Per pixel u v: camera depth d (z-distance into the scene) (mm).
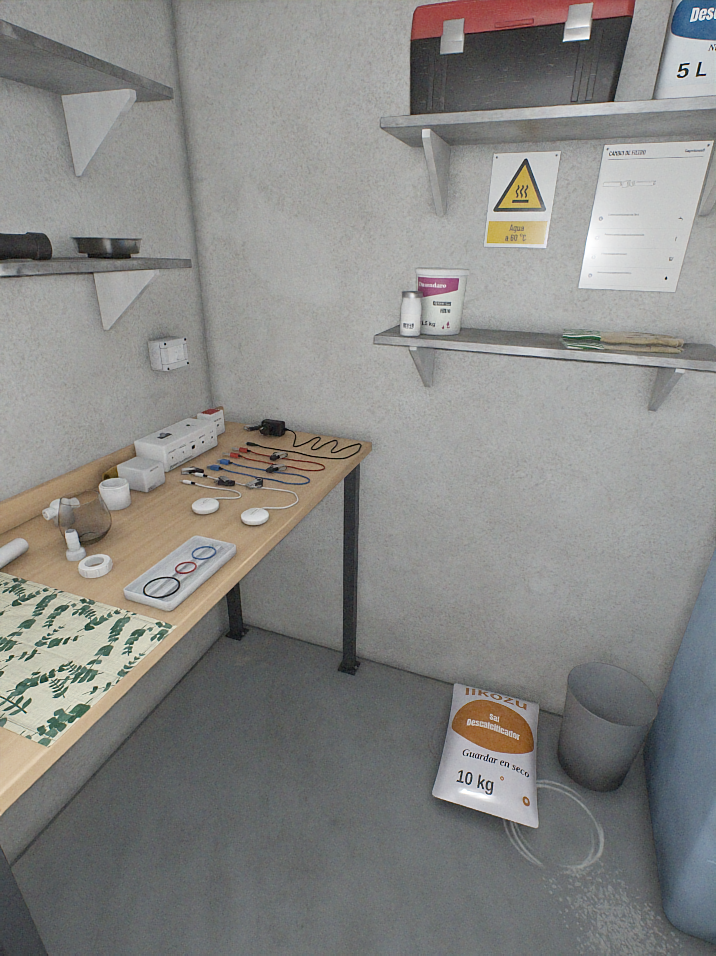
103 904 1250
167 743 1655
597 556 1519
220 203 1518
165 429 1463
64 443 1271
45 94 1088
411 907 1256
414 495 1659
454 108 1036
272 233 1496
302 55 1294
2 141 1024
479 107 1021
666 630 1530
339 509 1785
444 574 1734
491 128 1065
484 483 1558
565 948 1188
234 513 1173
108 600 881
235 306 1629
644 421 1335
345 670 1945
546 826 1438
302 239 1472
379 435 1622
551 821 1451
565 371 1357
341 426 1658
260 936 1198
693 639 1372
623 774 1506
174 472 1376
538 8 930
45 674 727
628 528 1455
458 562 1696
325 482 1335
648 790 1522
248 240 1530
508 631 1729
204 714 1760
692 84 923
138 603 875
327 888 1290
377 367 1538
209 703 1802
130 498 1200
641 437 1352
